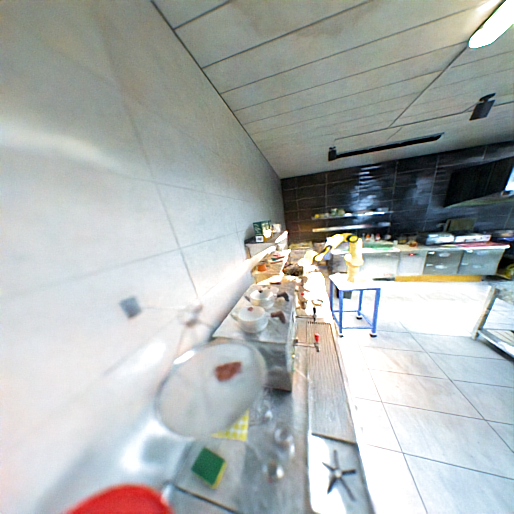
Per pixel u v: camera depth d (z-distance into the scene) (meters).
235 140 1.264
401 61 0.945
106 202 0.414
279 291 1.070
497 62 1.024
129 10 0.504
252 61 0.850
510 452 0.983
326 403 0.695
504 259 3.247
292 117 1.377
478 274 2.887
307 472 0.532
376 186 3.255
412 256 2.985
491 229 3.105
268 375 0.751
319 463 0.545
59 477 0.313
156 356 0.520
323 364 0.896
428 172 2.991
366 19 0.714
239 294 1.161
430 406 1.242
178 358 0.604
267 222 1.396
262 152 2.049
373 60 0.918
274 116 1.338
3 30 0.283
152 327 0.513
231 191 1.137
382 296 2.804
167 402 0.434
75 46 0.374
